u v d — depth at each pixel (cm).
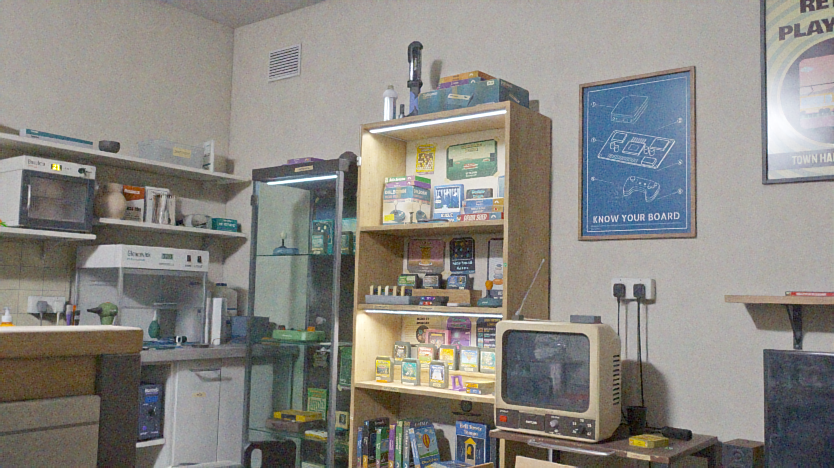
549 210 290.5
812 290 233.3
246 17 400.5
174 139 384.8
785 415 219.1
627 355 267.1
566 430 229.0
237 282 398.2
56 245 334.2
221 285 385.5
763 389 239.4
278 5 382.8
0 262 315.2
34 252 326.5
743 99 250.4
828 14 236.7
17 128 323.2
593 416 224.1
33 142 306.6
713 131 255.4
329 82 368.9
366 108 352.7
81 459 66.7
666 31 268.2
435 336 310.8
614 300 271.7
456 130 309.3
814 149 236.0
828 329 229.7
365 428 299.7
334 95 366.1
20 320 320.9
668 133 264.5
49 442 64.5
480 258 303.9
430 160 323.2
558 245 286.9
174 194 383.8
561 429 230.0
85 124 347.5
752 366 241.9
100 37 354.6
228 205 408.0
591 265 278.1
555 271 286.8
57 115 337.2
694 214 255.4
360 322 304.7
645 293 260.7
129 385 70.8
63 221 310.8
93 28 352.0
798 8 242.2
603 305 274.0
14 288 319.4
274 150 389.2
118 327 71.1
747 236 246.1
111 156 333.4
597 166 279.7
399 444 289.6
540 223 282.6
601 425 224.8
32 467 63.3
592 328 226.5
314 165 313.2
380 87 348.4
